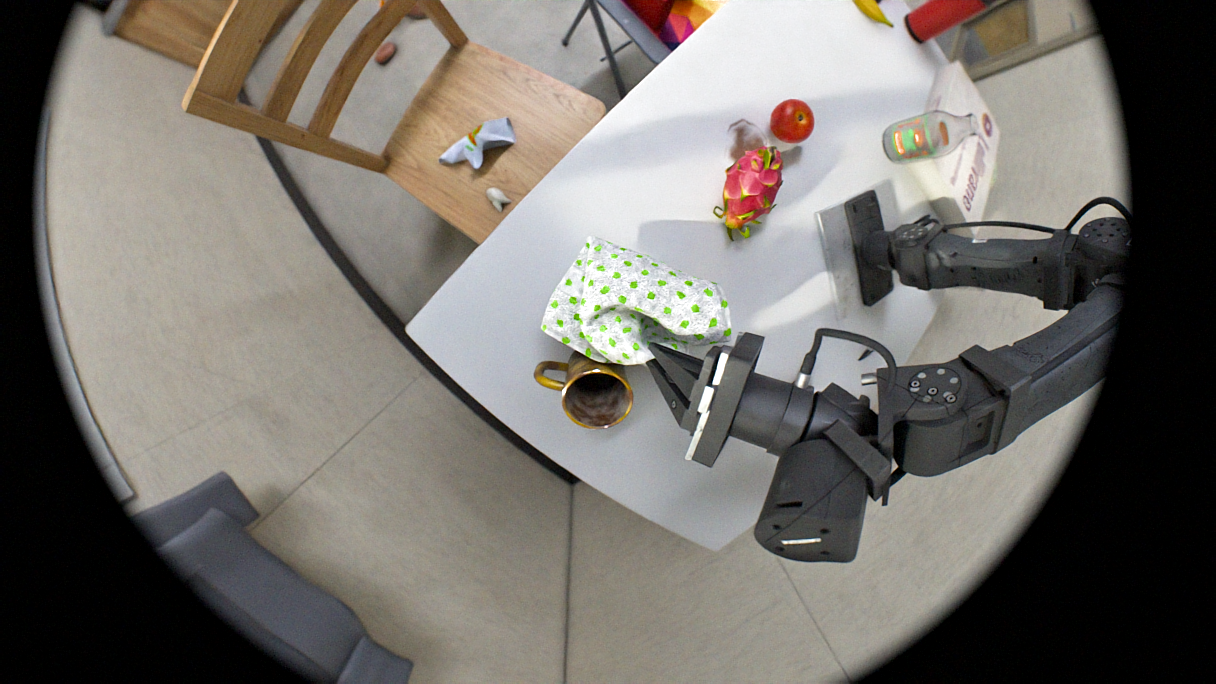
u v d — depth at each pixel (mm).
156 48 603
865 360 434
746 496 426
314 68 1212
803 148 447
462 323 439
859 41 455
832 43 454
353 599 249
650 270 343
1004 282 168
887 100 451
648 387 435
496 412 434
